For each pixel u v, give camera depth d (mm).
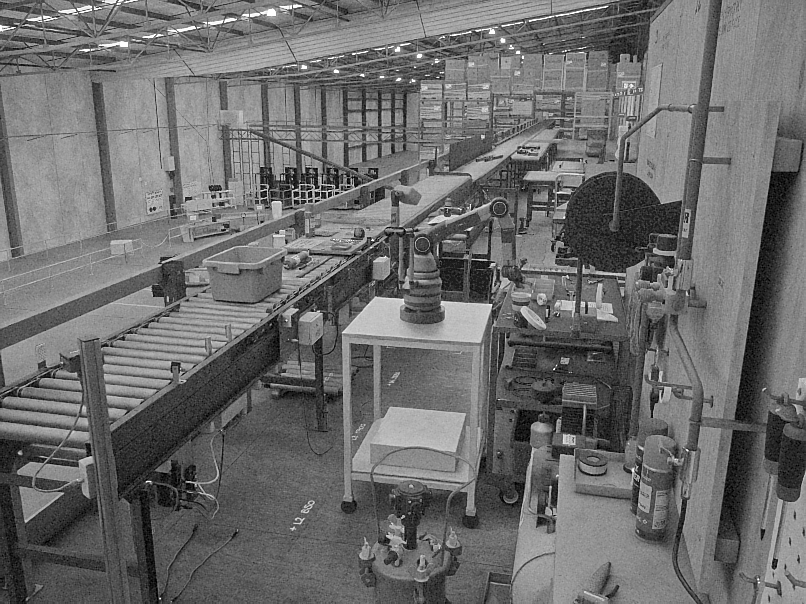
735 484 1278
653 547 1571
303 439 3945
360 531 3109
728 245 1201
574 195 2011
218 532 3092
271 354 3335
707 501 1219
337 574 2826
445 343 2923
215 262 3408
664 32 2921
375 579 2344
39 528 2967
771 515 1059
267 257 3753
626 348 2926
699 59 2004
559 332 2975
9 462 2456
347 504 3224
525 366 3580
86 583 2760
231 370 2939
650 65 3411
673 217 1948
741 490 1235
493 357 3066
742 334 1111
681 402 1544
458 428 3362
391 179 8127
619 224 1985
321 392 4029
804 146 1030
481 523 3176
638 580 1462
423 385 4708
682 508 1132
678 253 1354
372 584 2347
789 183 1089
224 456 3749
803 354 970
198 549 2974
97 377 1798
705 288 1371
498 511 3270
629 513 1700
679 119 2311
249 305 3471
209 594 2705
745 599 1162
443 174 9372
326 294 3963
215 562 2892
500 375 3475
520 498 3379
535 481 2404
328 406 4372
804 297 983
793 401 884
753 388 1206
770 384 1111
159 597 2664
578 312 2103
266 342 3203
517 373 3502
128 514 3219
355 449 3837
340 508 3282
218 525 3143
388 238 5244
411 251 2898
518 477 3194
